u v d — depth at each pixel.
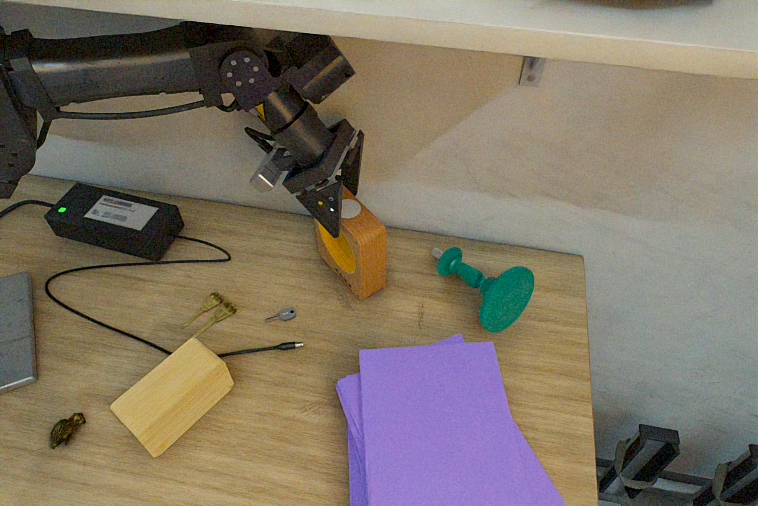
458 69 0.687
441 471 0.593
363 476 0.616
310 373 0.738
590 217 0.827
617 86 0.663
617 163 0.746
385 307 0.808
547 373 0.740
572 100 0.688
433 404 0.642
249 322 0.790
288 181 0.682
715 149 0.701
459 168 0.805
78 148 0.933
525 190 0.812
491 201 0.842
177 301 0.814
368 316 0.798
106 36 0.551
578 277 0.845
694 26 0.341
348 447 0.656
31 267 0.854
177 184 0.953
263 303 0.812
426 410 0.638
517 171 0.789
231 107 0.629
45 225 0.912
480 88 0.701
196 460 0.663
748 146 0.689
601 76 0.658
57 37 0.769
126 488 0.642
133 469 0.656
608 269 0.904
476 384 0.659
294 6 0.358
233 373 0.738
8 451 0.669
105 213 0.856
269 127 0.659
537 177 0.790
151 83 0.562
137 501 0.633
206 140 0.862
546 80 0.675
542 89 0.685
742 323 0.939
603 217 0.822
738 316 0.928
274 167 0.716
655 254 0.858
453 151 0.784
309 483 0.646
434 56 0.680
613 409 1.241
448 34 0.351
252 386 0.726
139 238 0.824
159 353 0.757
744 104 0.649
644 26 0.340
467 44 0.353
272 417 0.698
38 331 0.779
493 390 0.654
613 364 1.107
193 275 0.845
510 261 0.865
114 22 0.733
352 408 0.649
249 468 0.657
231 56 0.559
